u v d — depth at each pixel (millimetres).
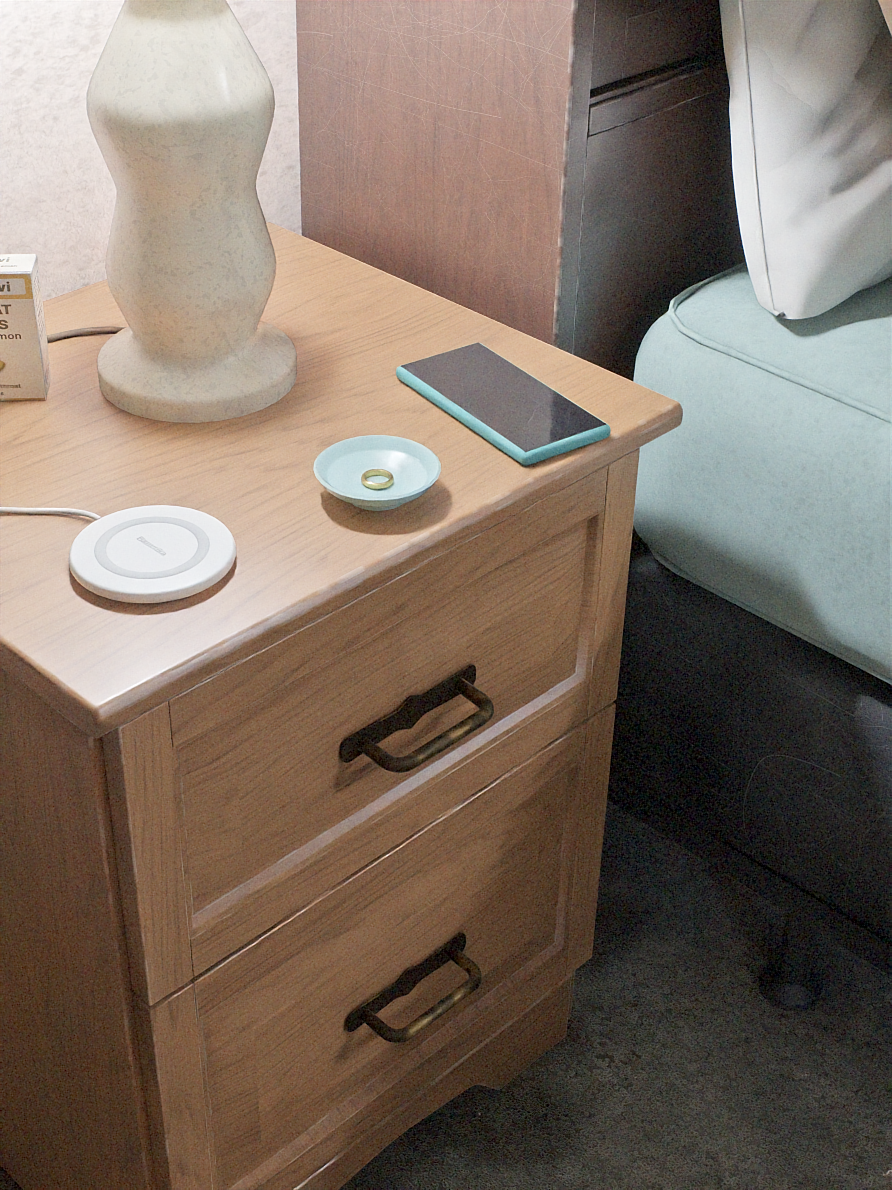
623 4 1246
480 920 1358
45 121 1288
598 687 1337
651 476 1381
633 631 1474
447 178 1348
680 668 1451
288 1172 1306
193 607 1008
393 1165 1460
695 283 1446
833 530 1260
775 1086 1536
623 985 1632
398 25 1320
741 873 1498
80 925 1108
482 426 1171
